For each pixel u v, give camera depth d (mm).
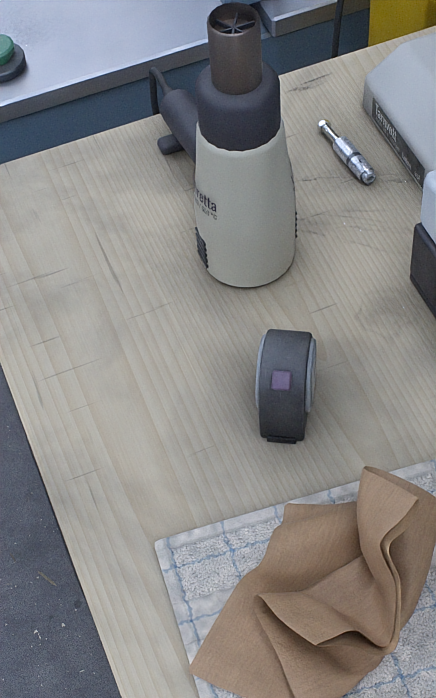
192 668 814
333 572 838
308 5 1382
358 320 988
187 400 951
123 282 1026
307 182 1082
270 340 897
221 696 804
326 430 927
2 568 1871
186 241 1049
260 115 872
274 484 902
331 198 1069
